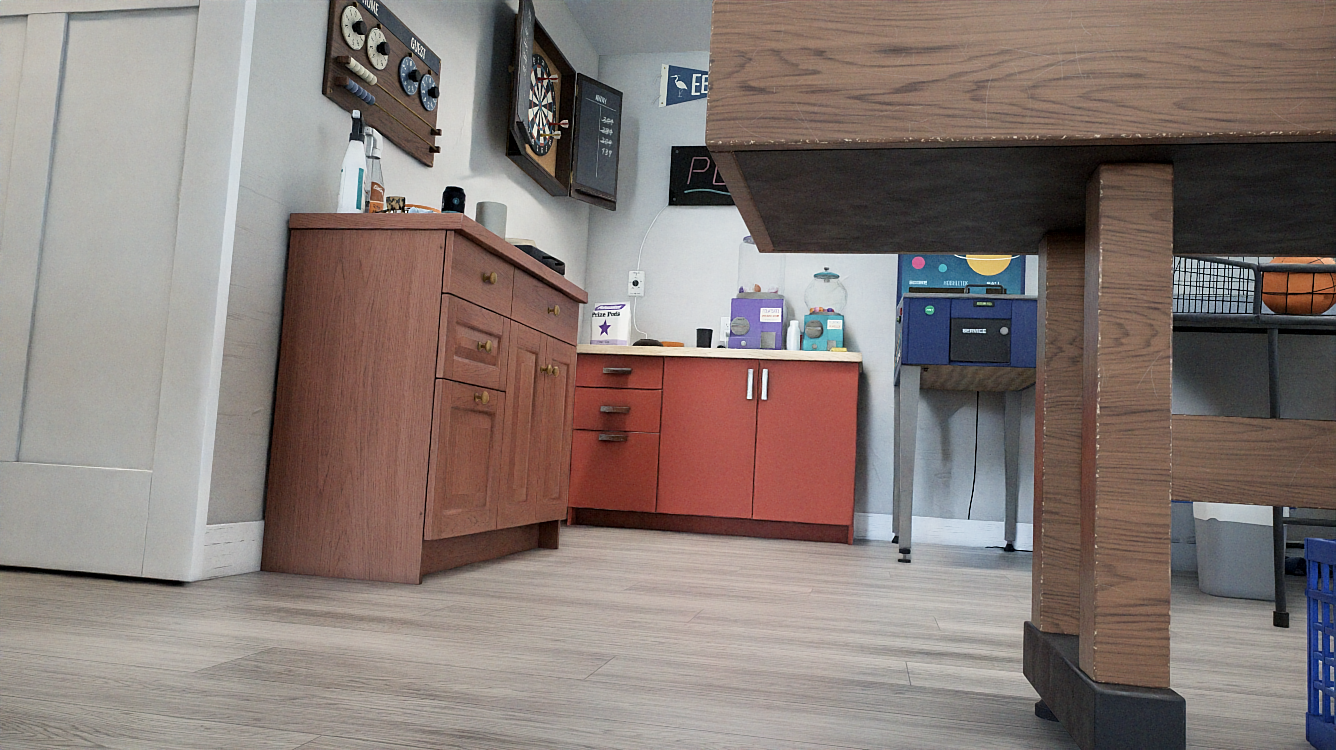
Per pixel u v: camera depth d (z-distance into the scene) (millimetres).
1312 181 1018
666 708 1221
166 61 2114
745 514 4058
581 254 4715
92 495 2033
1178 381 4177
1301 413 4066
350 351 2274
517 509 2727
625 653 1547
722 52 1009
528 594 2125
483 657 1460
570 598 2100
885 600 2348
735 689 1343
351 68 2536
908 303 3364
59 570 2083
